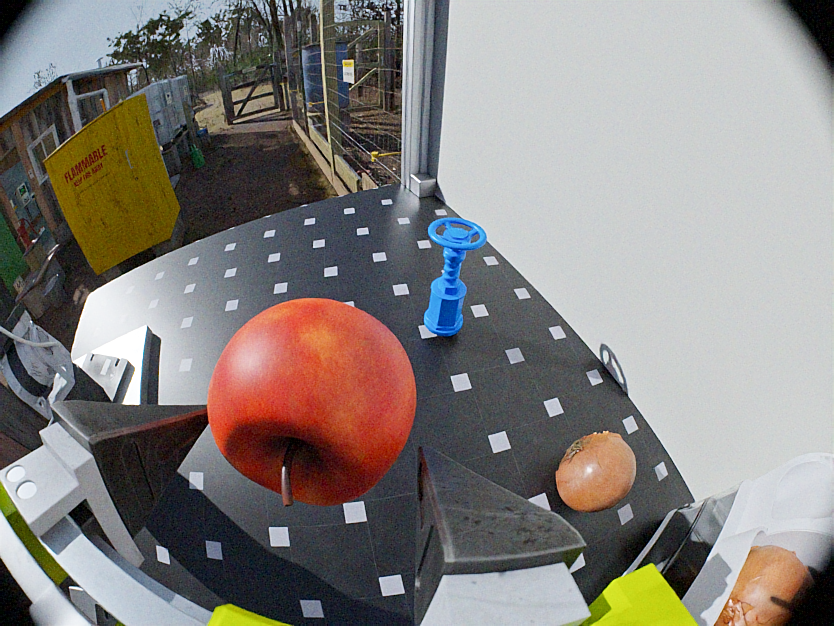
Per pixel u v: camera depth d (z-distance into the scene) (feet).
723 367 0.542
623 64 0.511
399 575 0.610
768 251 0.328
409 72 1.343
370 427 0.235
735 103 0.248
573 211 0.980
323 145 8.029
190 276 1.354
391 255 1.457
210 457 0.788
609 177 0.779
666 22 0.274
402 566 0.628
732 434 0.492
